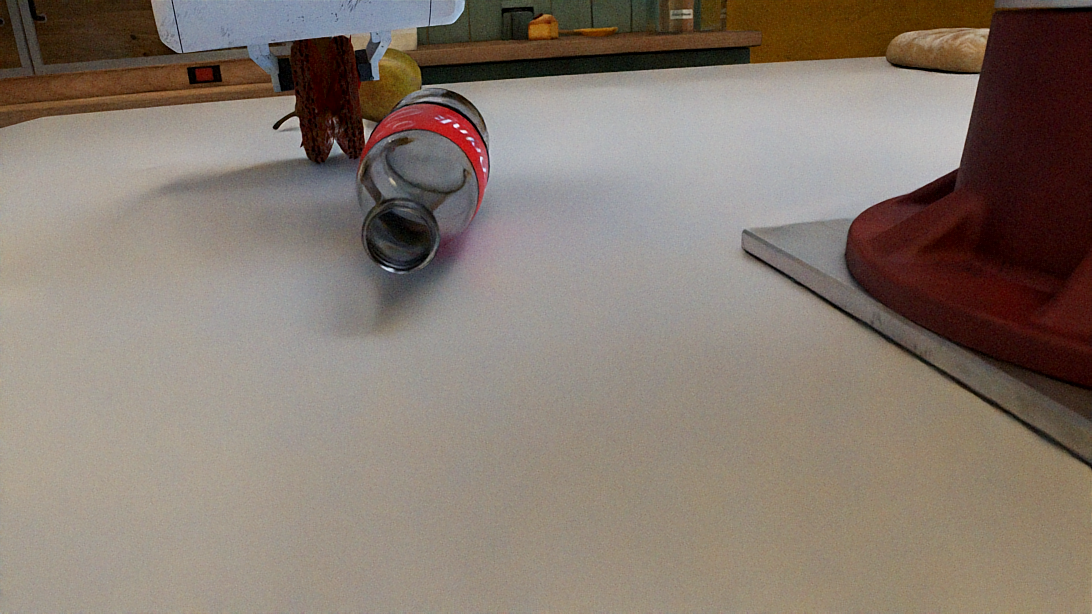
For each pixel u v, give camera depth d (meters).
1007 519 0.141
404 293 0.282
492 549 0.142
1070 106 0.189
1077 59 0.186
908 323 0.210
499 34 1.912
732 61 1.590
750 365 0.209
